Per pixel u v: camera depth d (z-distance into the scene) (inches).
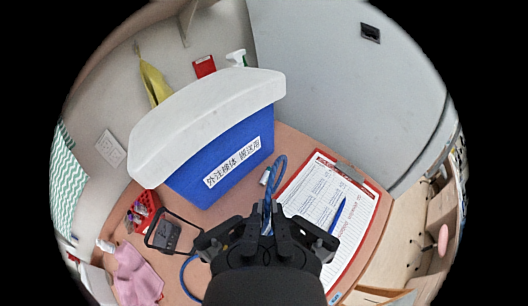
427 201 31.53
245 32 11.11
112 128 7.92
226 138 8.82
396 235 32.01
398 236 31.44
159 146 5.11
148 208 11.20
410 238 28.37
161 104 8.79
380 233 8.70
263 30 8.55
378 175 12.35
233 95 6.27
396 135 7.65
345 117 11.59
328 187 11.73
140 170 4.79
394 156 9.08
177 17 3.84
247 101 6.85
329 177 12.20
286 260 3.36
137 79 7.18
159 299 7.69
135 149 5.80
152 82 7.75
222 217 11.86
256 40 10.38
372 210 9.82
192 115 6.00
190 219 12.09
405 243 28.52
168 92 9.74
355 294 26.40
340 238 9.36
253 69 8.89
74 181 2.38
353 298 25.78
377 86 6.28
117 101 6.72
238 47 12.77
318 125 15.37
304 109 15.13
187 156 6.42
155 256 10.30
